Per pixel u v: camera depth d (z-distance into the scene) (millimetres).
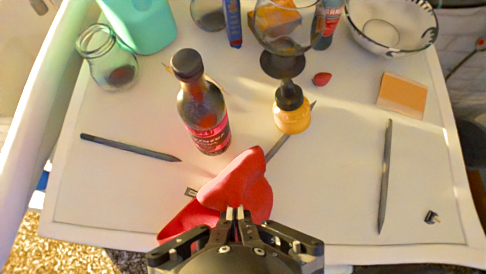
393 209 367
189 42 490
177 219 373
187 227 369
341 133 412
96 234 371
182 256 211
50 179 404
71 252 1179
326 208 373
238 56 474
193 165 404
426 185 376
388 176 377
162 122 433
